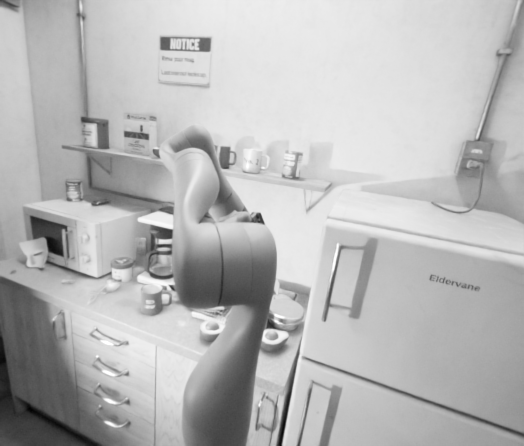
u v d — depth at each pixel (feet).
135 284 4.323
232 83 4.339
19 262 4.560
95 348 3.966
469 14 3.224
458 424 2.093
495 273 1.797
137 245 4.766
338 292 2.184
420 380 2.117
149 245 5.268
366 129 3.848
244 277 0.925
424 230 2.142
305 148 4.181
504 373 1.909
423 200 3.803
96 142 4.865
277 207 4.537
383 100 3.703
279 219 4.571
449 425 2.118
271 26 3.969
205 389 1.108
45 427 5.103
